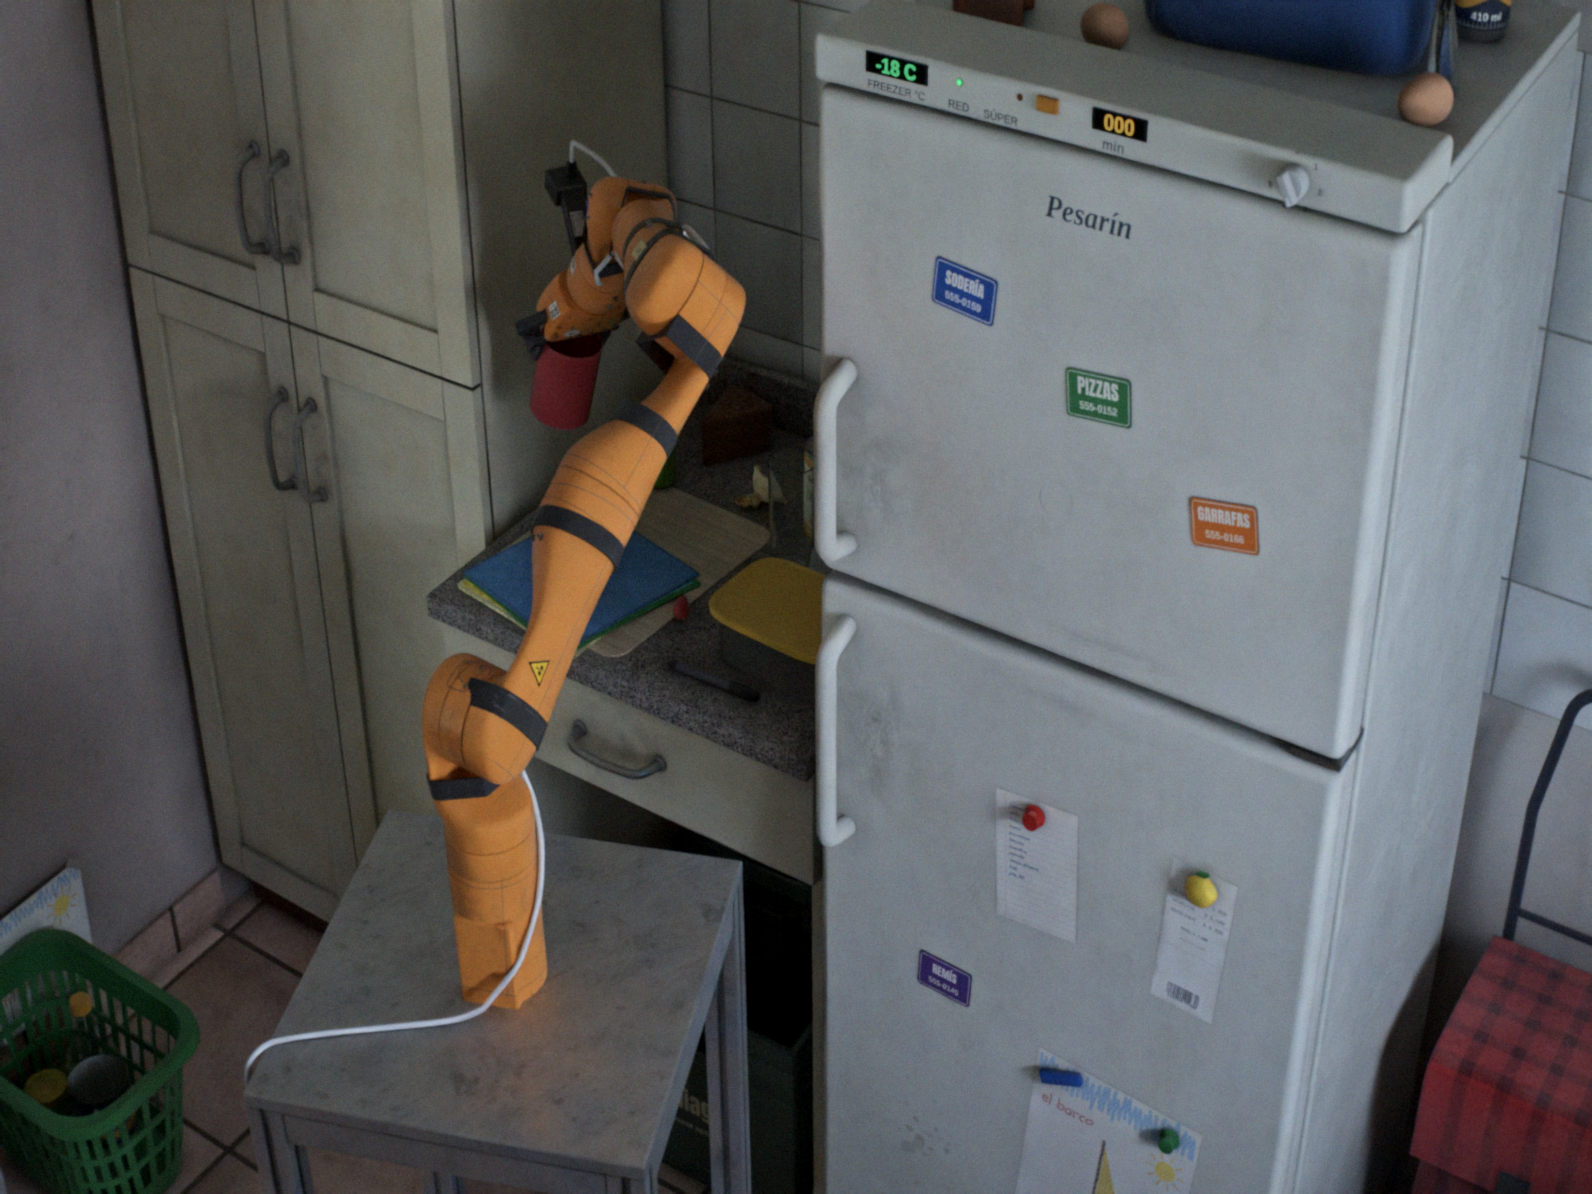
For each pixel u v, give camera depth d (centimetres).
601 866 240.7
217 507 333.7
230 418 322.9
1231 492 204.3
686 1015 222.3
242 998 362.3
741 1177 258.3
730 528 297.4
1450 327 204.9
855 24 212.1
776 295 313.3
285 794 354.3
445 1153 211.5
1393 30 205.2
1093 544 216.0
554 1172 209.3
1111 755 225.2
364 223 289.0
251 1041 354.3
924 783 242.1
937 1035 257.1
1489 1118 253.3
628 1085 214.6
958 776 238.7
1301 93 205.1
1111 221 200.2
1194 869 224.8
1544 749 270.5
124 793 351.6
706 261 218.9
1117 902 232.7
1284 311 193.5
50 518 323.7
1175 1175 243.8
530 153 286.0
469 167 276.1
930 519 226.7
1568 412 250.8
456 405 291.4
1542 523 258.4
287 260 296.7
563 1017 222.2
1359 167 184.2
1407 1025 277.5
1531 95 212.6
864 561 234.2
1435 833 260.2
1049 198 203.0
